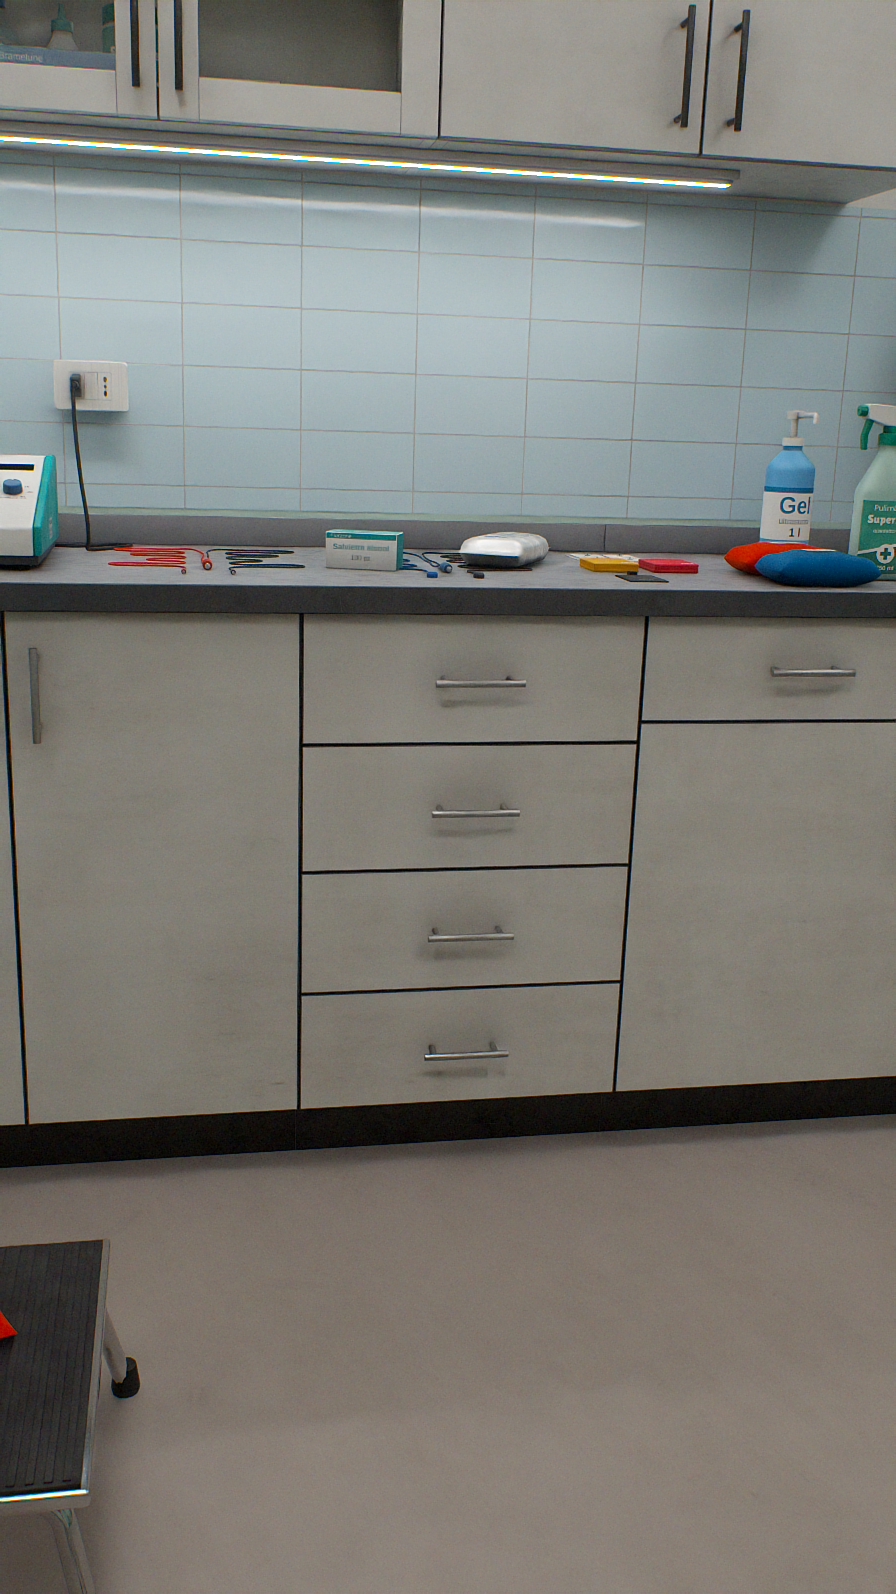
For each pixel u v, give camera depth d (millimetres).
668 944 2193
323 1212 2065
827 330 2574
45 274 2317
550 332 2486
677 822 2142
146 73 1963
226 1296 1861
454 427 2500
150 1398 1664
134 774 1975
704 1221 2075
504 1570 1432
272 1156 2216
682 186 2396
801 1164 2245
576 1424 1645
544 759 2077
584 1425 1643
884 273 2565
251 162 2304
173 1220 2032
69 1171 2153
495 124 2062
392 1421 1639
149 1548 1445
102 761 1962
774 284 2535
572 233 2449
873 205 2531
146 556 2244
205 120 1993
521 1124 2298
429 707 2025
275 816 2027
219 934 2058
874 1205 2133
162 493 2440
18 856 1975
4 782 1945
